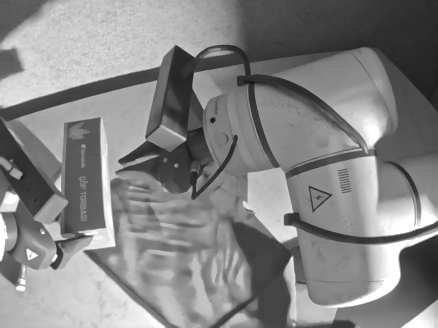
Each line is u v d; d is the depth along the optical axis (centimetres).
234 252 55.0
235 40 88.0
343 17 93.0
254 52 93.8
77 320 45.8
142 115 73.6
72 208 40.8
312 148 29.3
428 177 29.2
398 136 74.3
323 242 28.0
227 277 52.0
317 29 94.0
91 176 44.1
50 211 25.2
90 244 42.1
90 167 45.0
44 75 73.9
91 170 44.7
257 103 32.0
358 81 28.0
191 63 32.2
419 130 76.4
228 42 87.8
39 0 58.5
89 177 44.0
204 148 37.0
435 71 137.3
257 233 57.3
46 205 24.4
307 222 29.6
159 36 78.8
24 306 45.8
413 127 76.9
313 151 29.2
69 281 49.8
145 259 53.1
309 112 29.7
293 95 30.5
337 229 27.3
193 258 53.8
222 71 84.5
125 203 59.5
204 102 77.0
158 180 40.0
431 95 153.4
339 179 27.8
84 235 39.8
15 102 75.8
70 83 79.2
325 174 28.4
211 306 48.9
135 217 57.8
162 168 37.0
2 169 25.8
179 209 59.6
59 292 48.3
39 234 30.5
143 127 71.4
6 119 78.4
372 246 26.3
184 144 37.5
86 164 45.3
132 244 54.6
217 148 34.0
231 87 80.8
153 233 56.2
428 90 149.5
